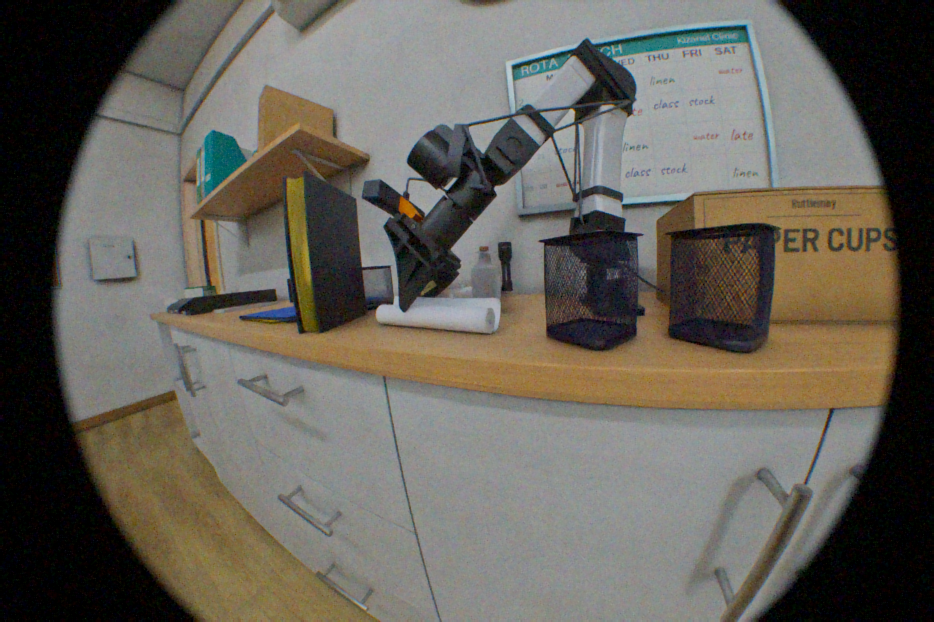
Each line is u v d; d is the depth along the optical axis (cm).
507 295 62.0
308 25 83.6
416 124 70.4
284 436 39.9
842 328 15.6
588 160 36.6
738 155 41.2
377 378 26.4
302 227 31.1
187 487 84.2
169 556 52.1
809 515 11.7
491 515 23.5
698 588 15.8
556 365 17.5
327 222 35.1
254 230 116.7
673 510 16.3
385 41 70.1
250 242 120.2
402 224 32.1
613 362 16.8
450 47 62.3
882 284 14.0
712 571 15.2
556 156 56.6
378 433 28.1
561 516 20.3
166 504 72.2
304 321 33.2
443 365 21.2
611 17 45.6
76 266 106.7
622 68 31.6
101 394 118.2
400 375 23.4
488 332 27.2
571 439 19.0
